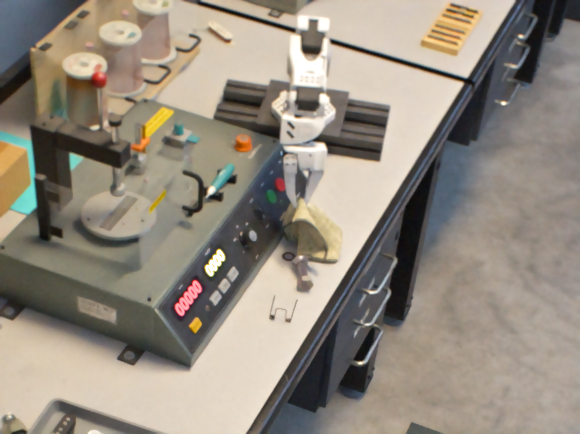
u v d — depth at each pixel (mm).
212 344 1671
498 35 2336
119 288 1595
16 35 2304
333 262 1816
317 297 1757
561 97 3662
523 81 3640
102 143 1583
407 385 2744
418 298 2959
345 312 1934
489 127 3515
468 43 2304
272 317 1710
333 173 1975
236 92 2049
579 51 3865
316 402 2062
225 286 1689
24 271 1631
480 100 2627
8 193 1819
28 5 2307
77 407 1542
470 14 2341
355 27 2313
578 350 2873
